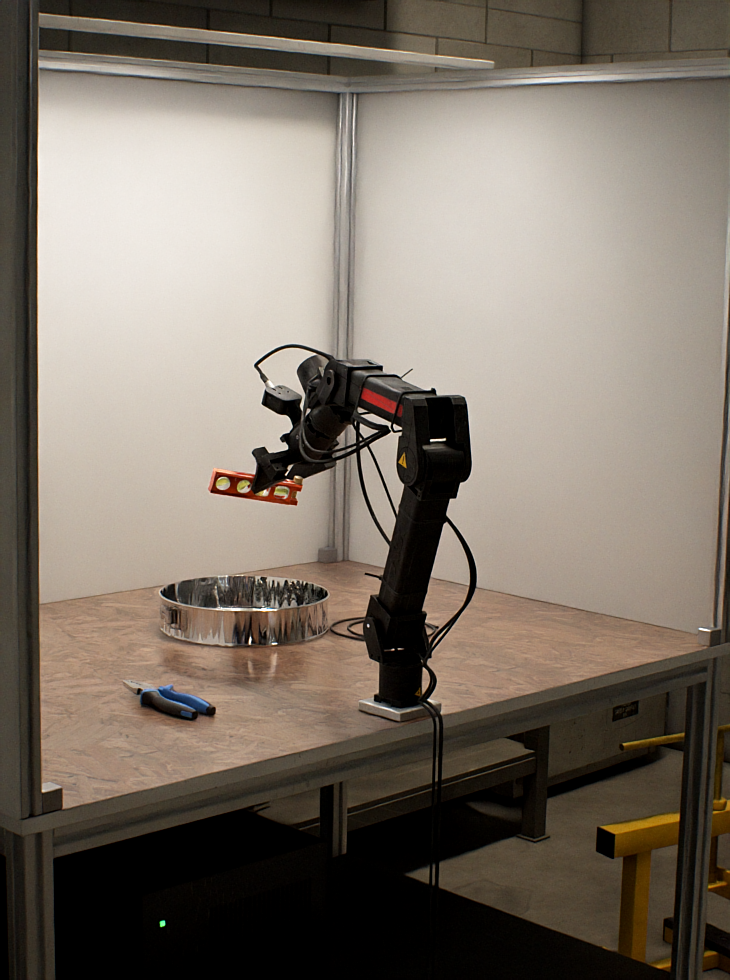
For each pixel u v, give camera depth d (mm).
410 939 3307
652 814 4762
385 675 2537
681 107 3014
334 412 2659
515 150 3280
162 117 3265
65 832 2124
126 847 2940
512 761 4448
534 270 3274
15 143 1952
